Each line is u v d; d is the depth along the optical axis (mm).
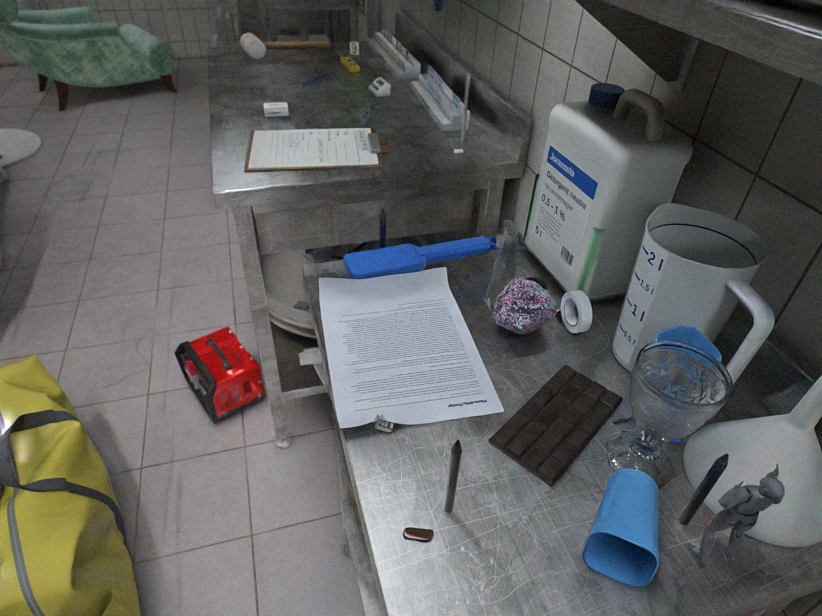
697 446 645
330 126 1412
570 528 582
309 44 1921
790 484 565
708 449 629
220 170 1198
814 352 671
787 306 697
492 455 650
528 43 1204
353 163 1236
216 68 1748
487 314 851
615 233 797
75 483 1304
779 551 570
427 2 1762
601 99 794
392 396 715
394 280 863
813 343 671
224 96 1555
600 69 981
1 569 1073
